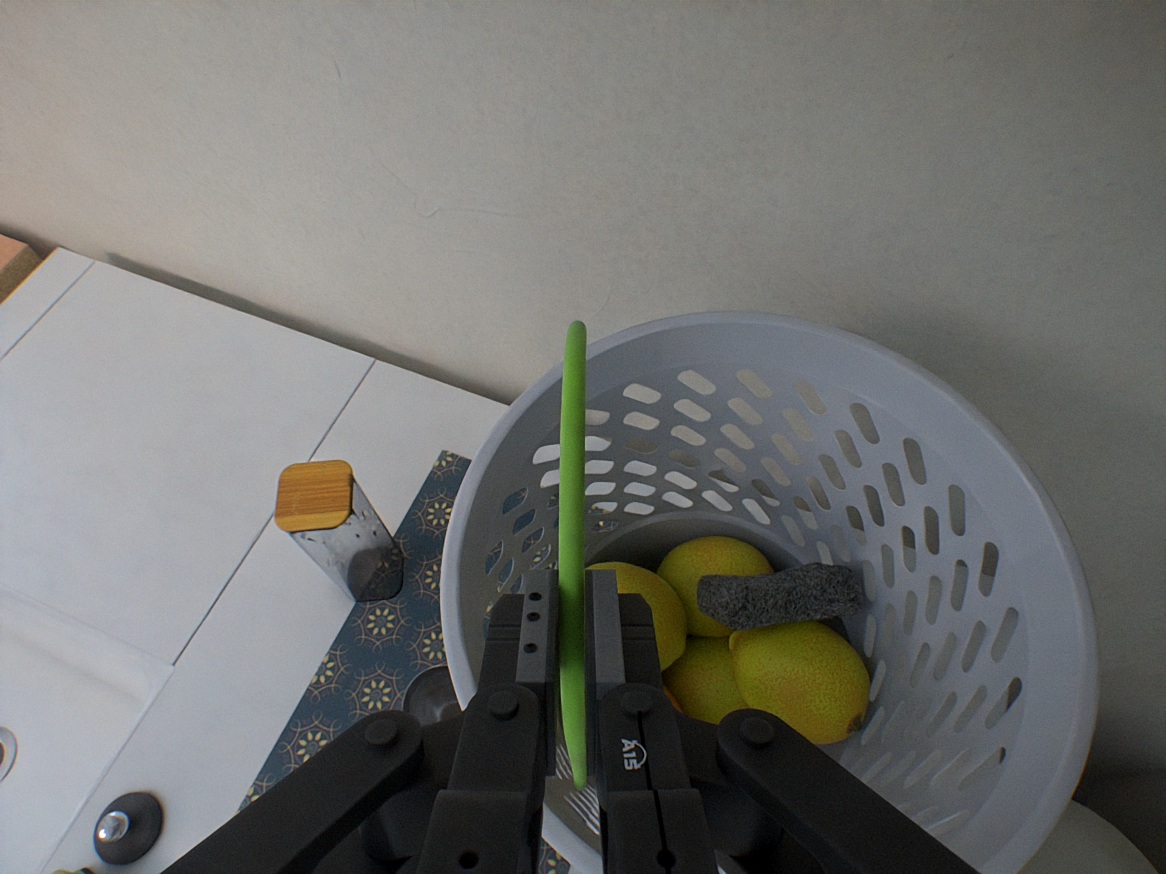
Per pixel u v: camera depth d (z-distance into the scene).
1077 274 0.404
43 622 0.698
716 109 0.407
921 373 0.385
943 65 0.342
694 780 0.114
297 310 0.810
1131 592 0.633
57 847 0.547
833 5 0.339
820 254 0.462
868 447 0.436
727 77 0.389
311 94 0.522
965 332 0.468
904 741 0.421
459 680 0.311
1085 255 0.393
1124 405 0.467
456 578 0.332
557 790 0.335
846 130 0.387
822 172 0.413
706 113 0.411
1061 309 0.426
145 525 0.673
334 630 0.624
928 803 0.354
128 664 0.689
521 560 0.437
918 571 0.439
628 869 0.090
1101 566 0.619
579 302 0.599
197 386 0.746
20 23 0.584
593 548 0.544
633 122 0.435
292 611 0.632
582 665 0.162
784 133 0.403
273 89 0.533
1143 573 0.604
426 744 0.120
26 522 0.676
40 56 0.610
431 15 0.429
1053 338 0.445
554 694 0.131
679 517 0.559
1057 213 0.380
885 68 0.353
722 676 0.525
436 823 0.095
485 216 0.557
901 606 0.459
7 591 0.645
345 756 0.111
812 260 0.468
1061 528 0.343
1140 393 0.454
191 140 0.624
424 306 0.699
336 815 0.102
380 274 0.682
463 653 0.316
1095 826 0.768
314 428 0.721
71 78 0.618
